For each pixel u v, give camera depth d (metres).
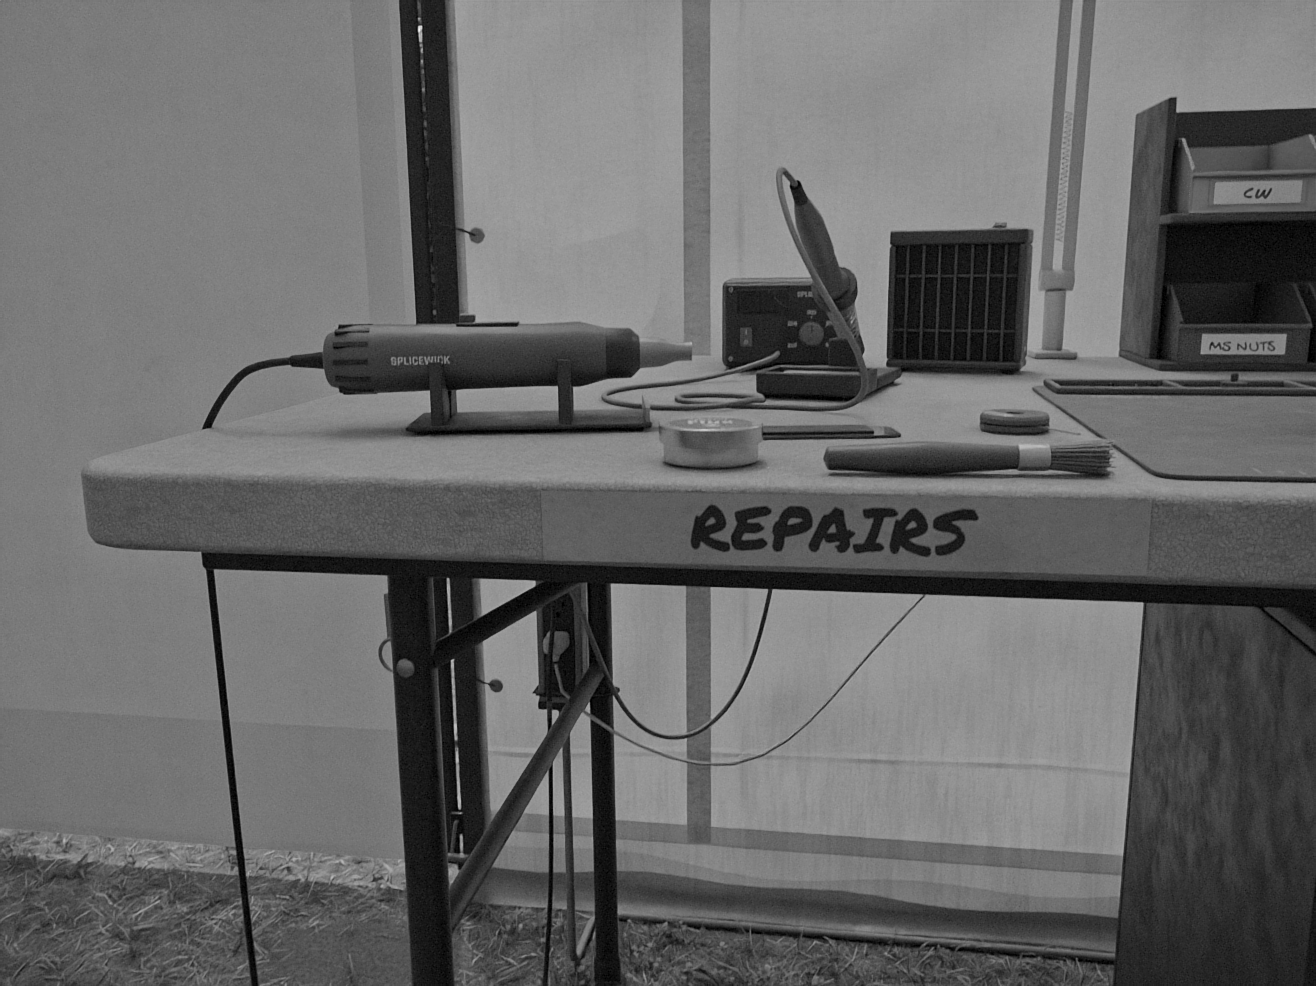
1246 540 0.512
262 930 1.467
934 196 1.276
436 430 0.708
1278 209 1.009
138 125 1.417
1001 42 1.232
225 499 0.593
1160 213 1.064
